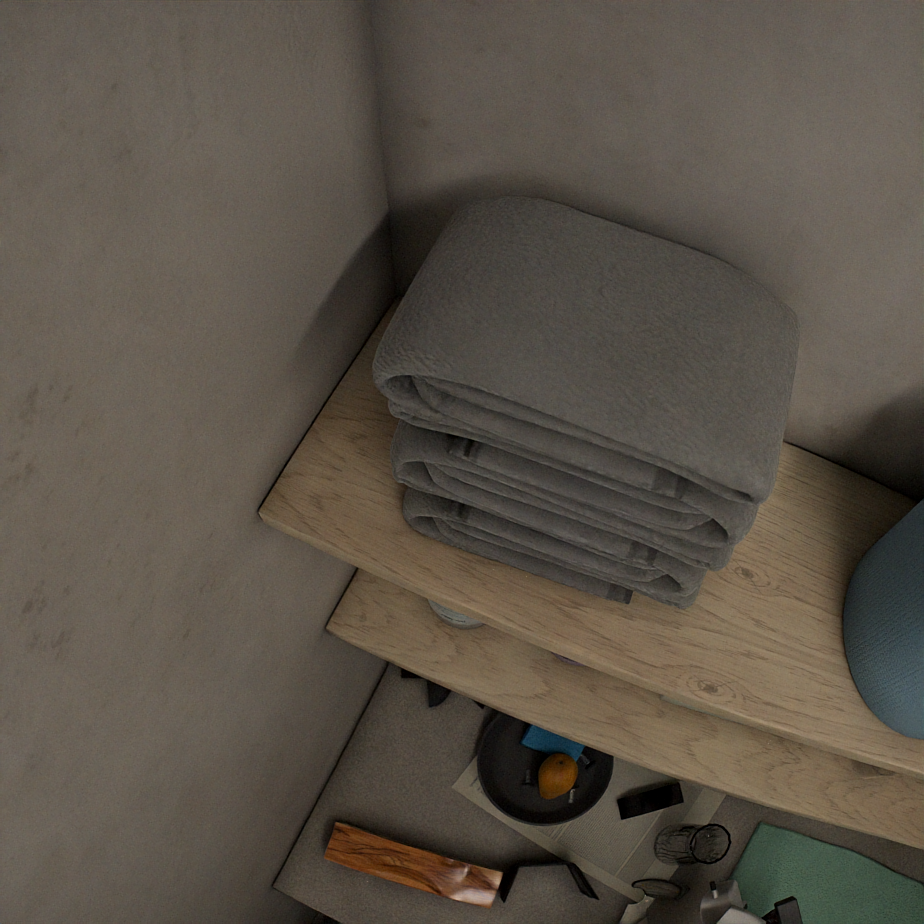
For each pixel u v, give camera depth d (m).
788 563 0.537
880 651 0.444
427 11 0.403
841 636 0.505
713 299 0.402
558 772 1.066
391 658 0.821
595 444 0.378
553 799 1.141
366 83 0.459
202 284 0.389
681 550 0.425
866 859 1.036
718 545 0.404
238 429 0.492
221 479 0.494
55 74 0.222
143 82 0.272
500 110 0.452
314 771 1.056
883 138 0.333
